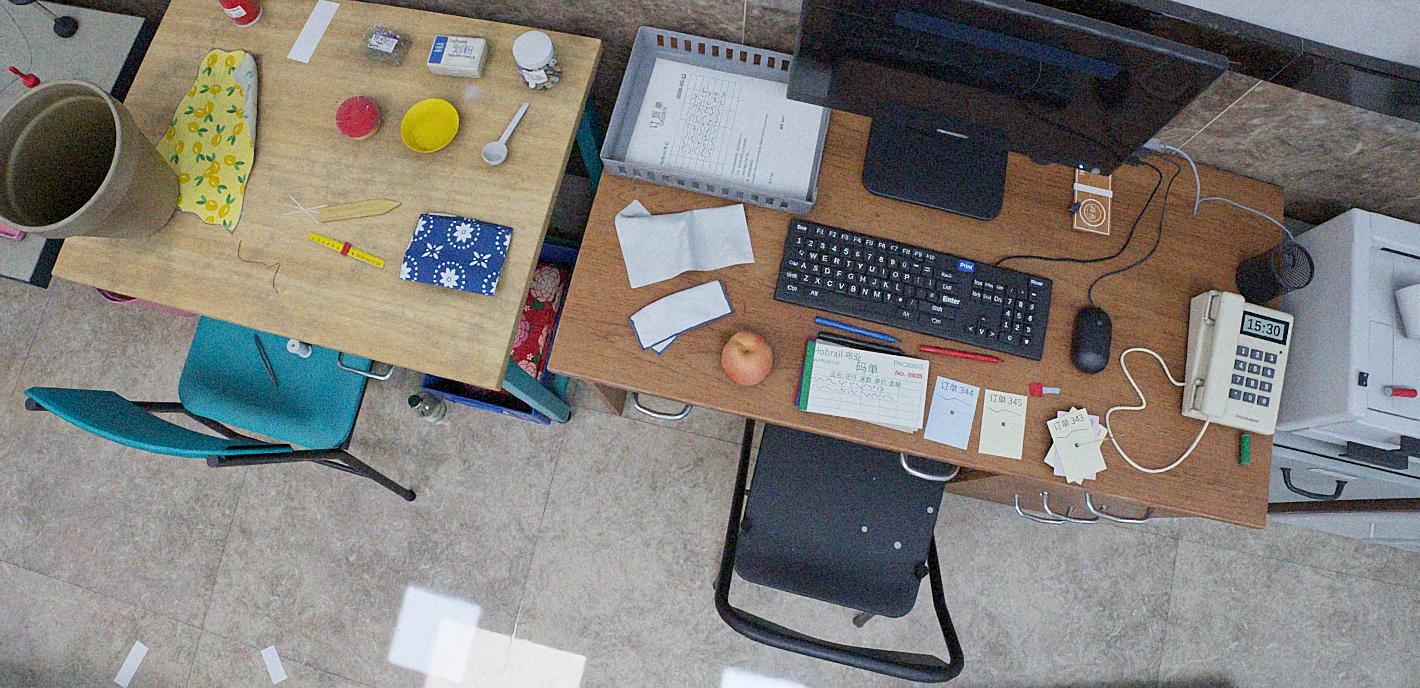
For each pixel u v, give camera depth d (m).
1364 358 1.107
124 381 1.990
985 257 1.261
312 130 1.290
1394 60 0.972
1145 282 1.251
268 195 1.265
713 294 1.242
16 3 1.198
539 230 1.245
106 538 1.896
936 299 1.233
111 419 1.197
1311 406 1.178
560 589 1.871
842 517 1.461
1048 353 1.226
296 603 1.862
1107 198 1.278
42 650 1.831
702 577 1.875
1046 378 1.217
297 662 1.829
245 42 1.334
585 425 1.958
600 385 1.567
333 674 1.824
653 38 1.311
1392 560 1.854
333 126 1.291
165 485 1.927
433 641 1.843
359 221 1.252
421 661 1.832
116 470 1.936
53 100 1.101
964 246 1.266
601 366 1.227
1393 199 1.242
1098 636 1.829
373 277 1.231
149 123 1.300
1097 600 1.849
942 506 1.906
